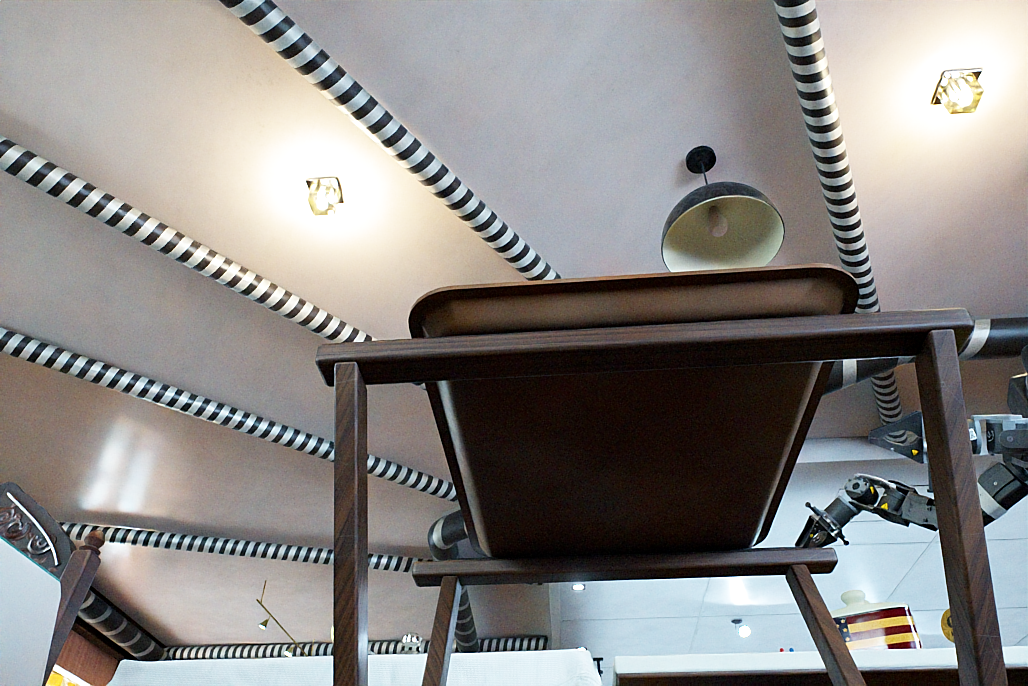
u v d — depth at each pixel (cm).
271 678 120.4
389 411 335.5
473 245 259.4
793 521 413.7
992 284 272.5
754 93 214.4
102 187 241.2
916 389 321.0
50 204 246.6
